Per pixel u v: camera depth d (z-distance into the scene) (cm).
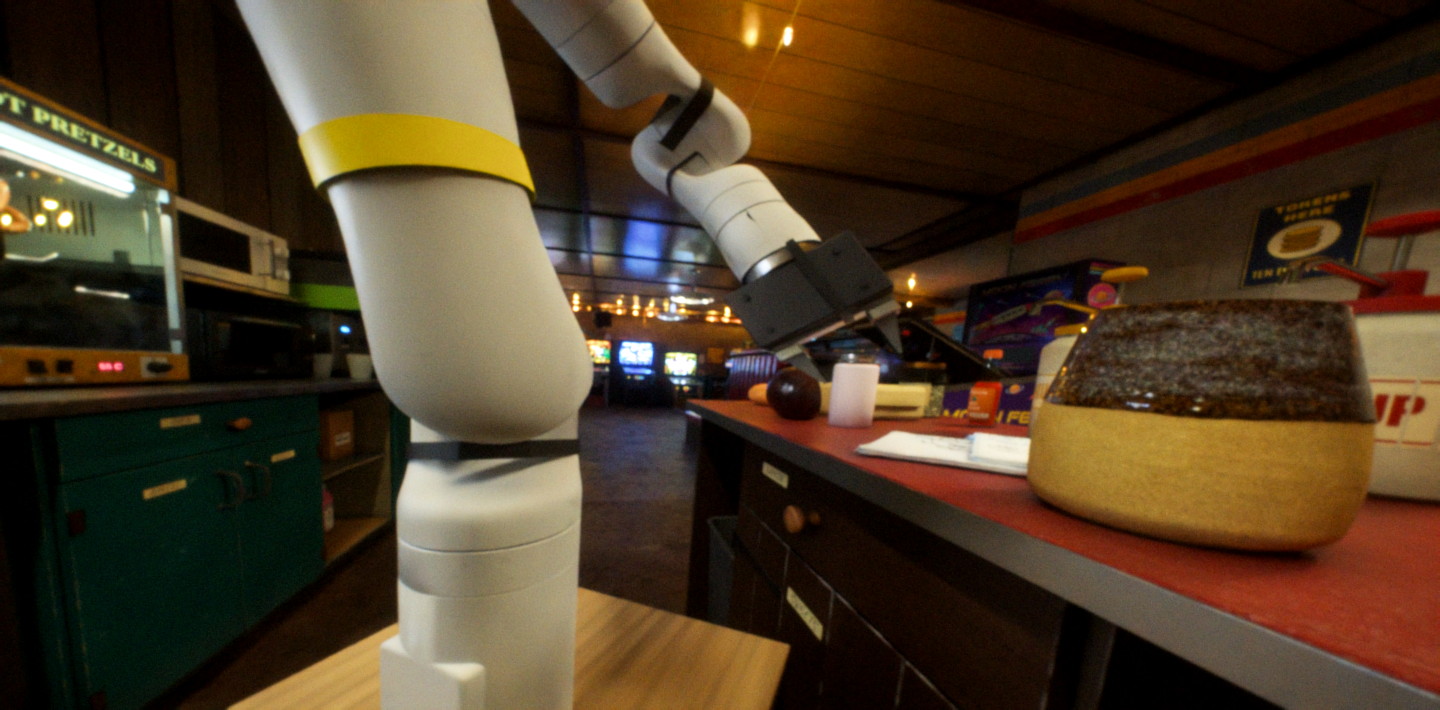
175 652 89.8
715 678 30.8
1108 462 22.2
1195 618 15.7
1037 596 23.5
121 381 92.4
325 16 14.8
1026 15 150.3
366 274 16.6
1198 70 172.3
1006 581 25.3
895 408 78.6
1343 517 18.9
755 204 33.1
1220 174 193.8
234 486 102.8
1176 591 16.4
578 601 40.1
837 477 39.6
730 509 117.3
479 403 18.0
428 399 17.6
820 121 221.0
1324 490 18.5
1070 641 22.6
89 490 73.2
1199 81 180.6
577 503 24.4
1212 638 15.3
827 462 41.4
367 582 146.8
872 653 37.0
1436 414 31.3
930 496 28.6
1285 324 19.1
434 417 18.0
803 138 237.5
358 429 178.5
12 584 66.4
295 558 124.7
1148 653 22.5
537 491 22.4
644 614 38.4
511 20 164.9
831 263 31.3
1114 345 23.1
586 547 183.2
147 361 97.4
